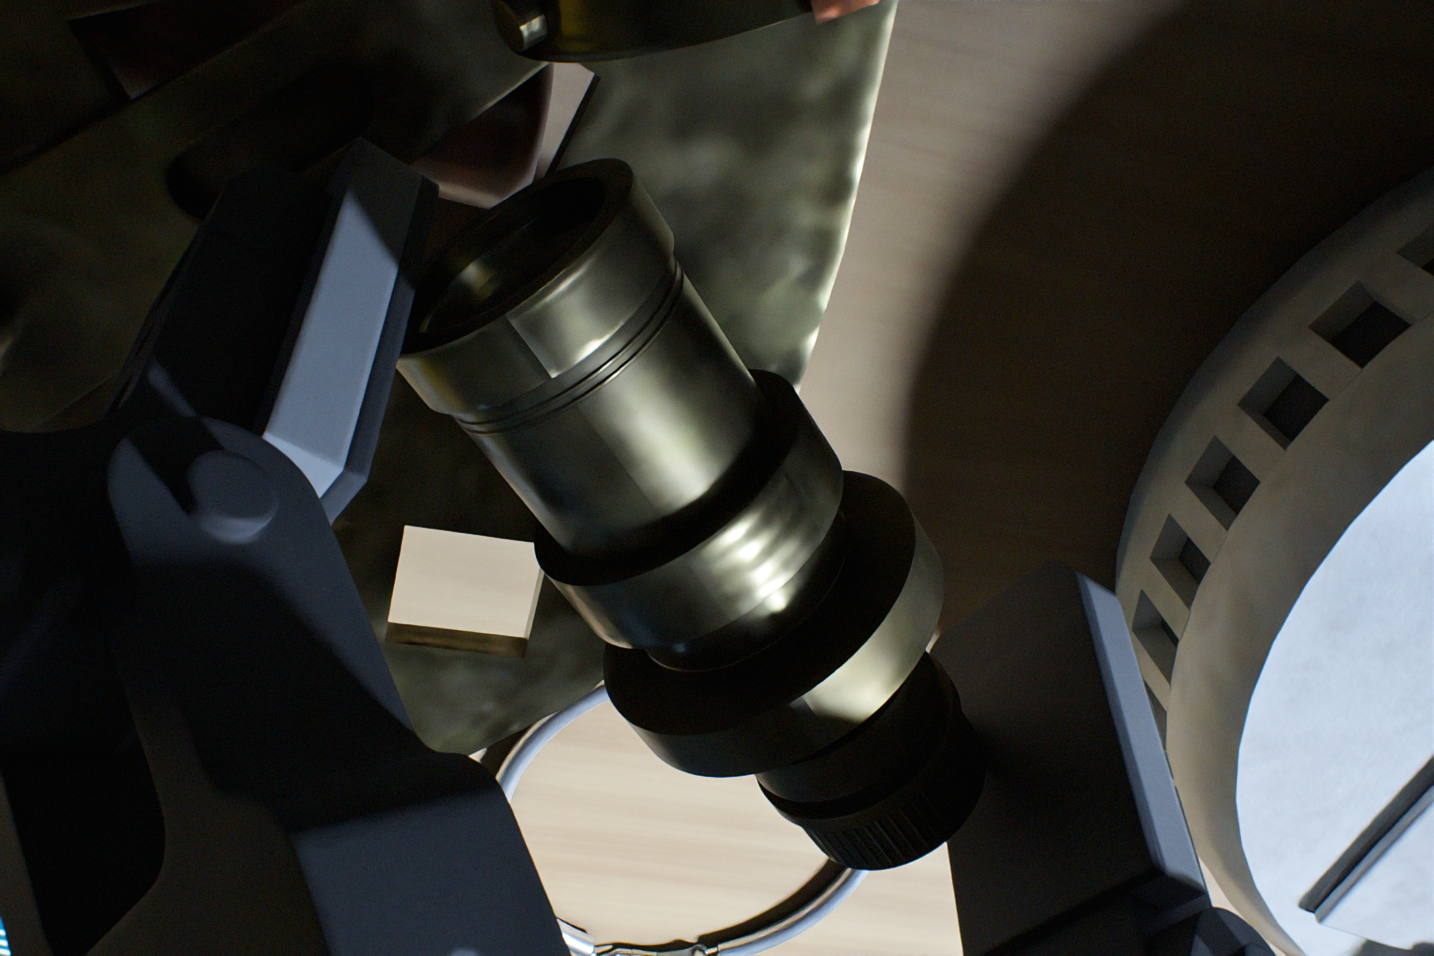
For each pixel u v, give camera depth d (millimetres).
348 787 67
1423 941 192
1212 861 191
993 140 171
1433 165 181
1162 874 119
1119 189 176
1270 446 167
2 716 79
